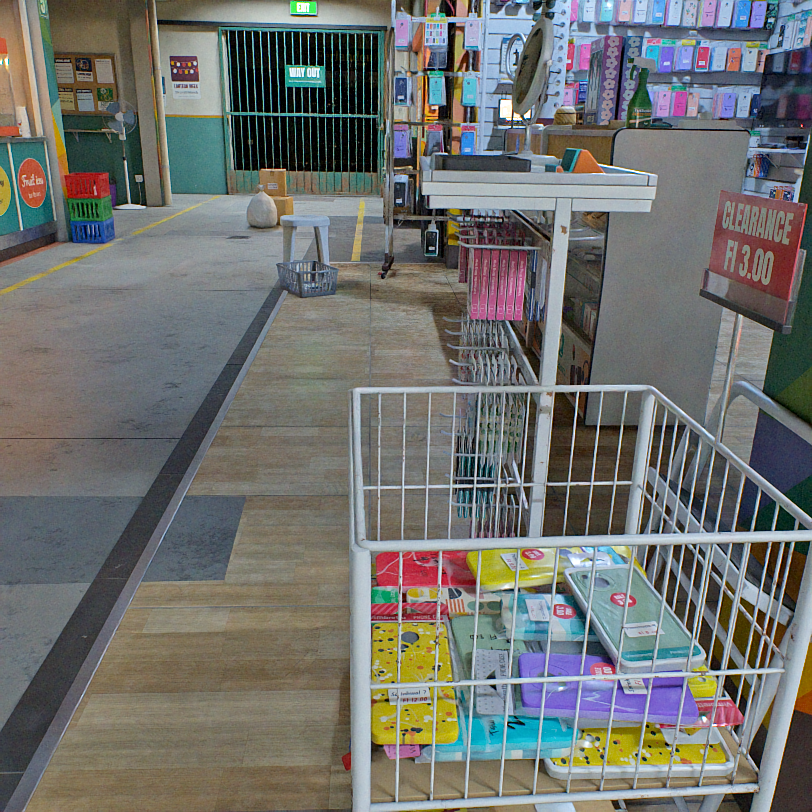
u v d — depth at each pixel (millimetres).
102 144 10056
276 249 6915
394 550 604
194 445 2652
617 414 2835
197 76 11651
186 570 1910
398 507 2250
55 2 9472
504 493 1296
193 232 7897
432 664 792
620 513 2241
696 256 2646
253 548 2016
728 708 747
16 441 2660
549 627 648
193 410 2981
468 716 743
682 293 2688
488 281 1144
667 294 2687
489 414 1133
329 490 2347
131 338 3962
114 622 1702
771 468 1168
